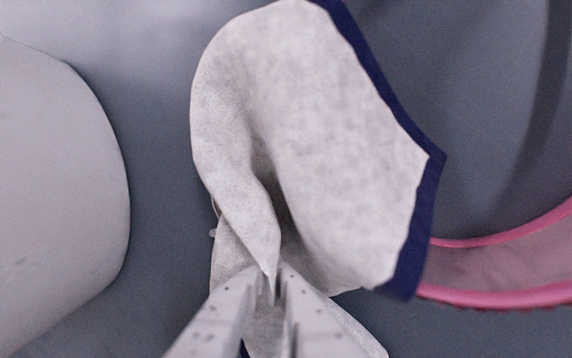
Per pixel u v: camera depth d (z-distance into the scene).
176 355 0.055
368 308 0.127
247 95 0.099
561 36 0.083
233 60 0.091
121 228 0.185
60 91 0.160
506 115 0.093
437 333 0.115
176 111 0.160
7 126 0.124
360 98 0.083
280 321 0.129
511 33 0.088
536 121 0.089
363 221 0.074
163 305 0.198
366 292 0.126
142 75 0.167
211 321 0.066
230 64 0.093
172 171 0.170
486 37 0.091
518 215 0.096
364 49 0.084
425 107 0.103
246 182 0.101
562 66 0.084
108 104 0.186
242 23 0.087
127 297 0.217
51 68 0.168
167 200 0.176
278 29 0.079
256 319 0.127
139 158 0.182
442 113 0.101
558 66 0.085
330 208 0.074
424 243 0.074
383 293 0.072
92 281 0.179
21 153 0.126
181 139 0.162
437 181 0.093
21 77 0.142
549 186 0.091
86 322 0.256
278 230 0.102
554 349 0.098
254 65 0.085
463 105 0.097
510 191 0.096
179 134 0.162
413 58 0.102
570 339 0.095
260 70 0.083
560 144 0.088
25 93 0.139
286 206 0.118
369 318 0.128
